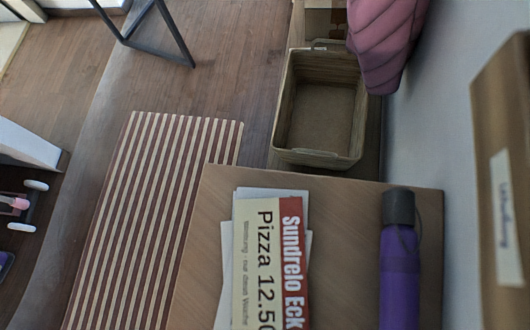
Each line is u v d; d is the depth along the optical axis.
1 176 1.623
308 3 0.986
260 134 1.518
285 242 0.456
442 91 0.517
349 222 0.469
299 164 0.953
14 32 1.994
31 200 1.465
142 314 1.294
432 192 0.469
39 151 1.419
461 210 0.403
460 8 0.459
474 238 0.358
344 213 0.474
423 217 0.458
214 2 1.851
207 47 1.739
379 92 0.751
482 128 0.249
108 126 1.641
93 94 1.728
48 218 1.503
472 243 0.361
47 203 1.532
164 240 1.391
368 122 0.985
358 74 0.969
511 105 0.209
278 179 0.505
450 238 0.426
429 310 0.415
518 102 0.202
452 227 0.425
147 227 1.421
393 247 0.407
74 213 1.495
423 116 0.612
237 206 0.483
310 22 1.034
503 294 0.197
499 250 0.205
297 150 0.783
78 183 1.548
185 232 1.392
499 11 0.353
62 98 1.750
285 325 0.419
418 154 0.620
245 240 0.464
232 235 0.475
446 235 0.442
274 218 0.470
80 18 1.964
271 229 0.465
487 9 0.379
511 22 0.328
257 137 1.514
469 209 0.380
